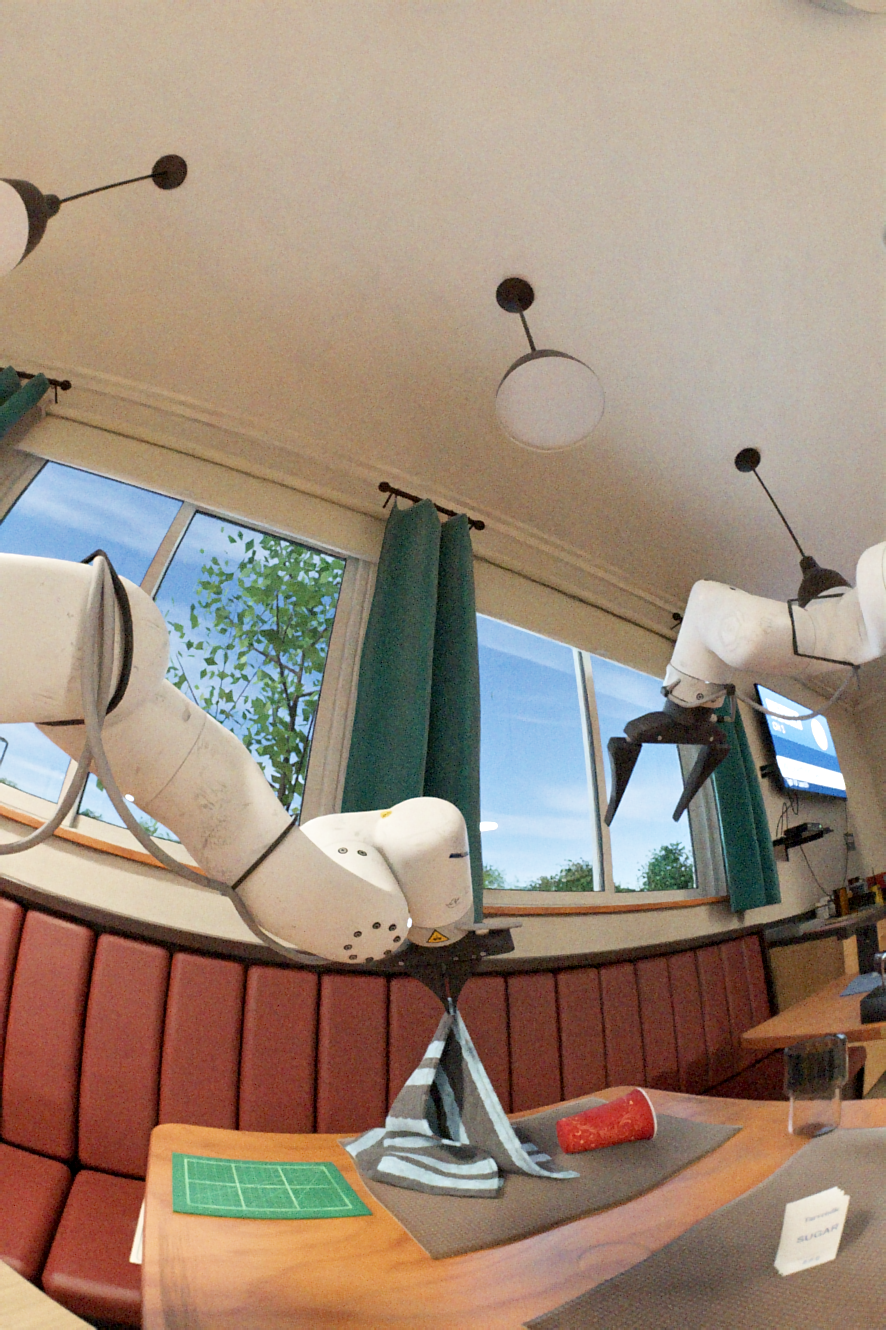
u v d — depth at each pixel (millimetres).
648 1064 955
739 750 1787
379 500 1781
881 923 1339
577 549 2156
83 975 620
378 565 1464
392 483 1838
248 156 867
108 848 820
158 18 412
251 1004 744
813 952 1230
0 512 1093
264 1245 159
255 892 268
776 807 2033
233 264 1157
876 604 266
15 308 1115
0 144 575
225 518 1529
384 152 892
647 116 719
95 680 193
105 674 192
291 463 1675
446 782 1182
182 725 279
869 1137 172
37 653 171
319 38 578
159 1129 311
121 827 950
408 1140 383
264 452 1643
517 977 1012
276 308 1300
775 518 1876
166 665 235
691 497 1851
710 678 475
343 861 340
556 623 1854
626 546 2126
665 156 810
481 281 1226
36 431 1203
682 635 502
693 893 1613
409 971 439
